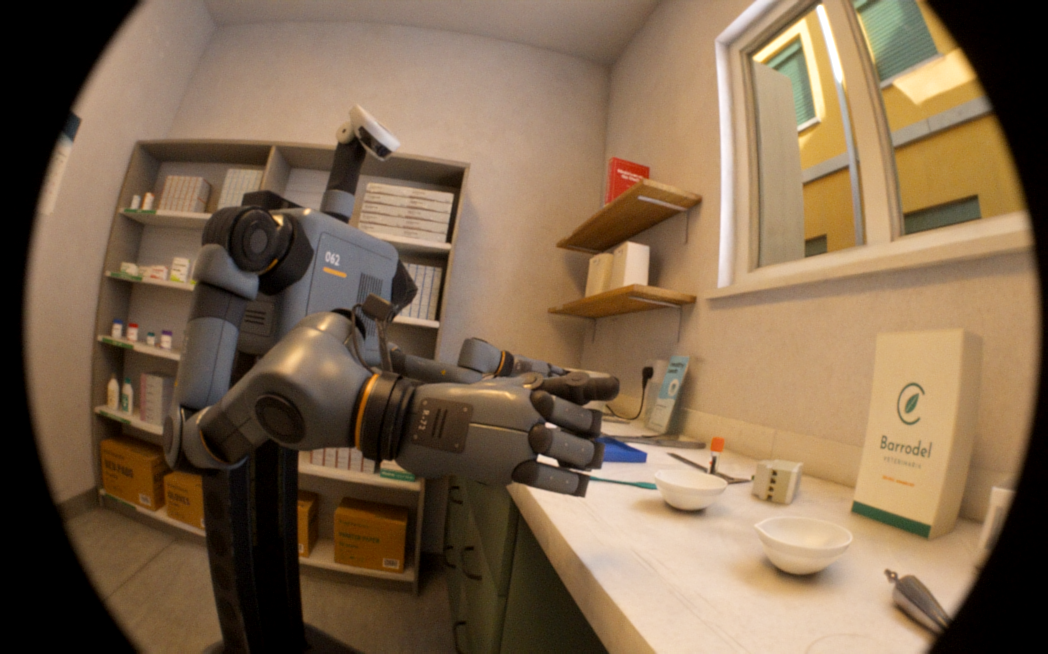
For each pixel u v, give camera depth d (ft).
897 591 0.661
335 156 2.552
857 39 2.198
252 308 2.092
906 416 1.295
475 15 6.291
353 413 0.961
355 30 6.397
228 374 1.722
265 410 0.915
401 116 6.565
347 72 6.371
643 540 1.261
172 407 1.506
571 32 6.537
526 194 6.961
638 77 6.050
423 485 5.559
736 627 0.724
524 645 2.294
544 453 0.959
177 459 1.435
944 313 1.539
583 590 1.030
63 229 3.383
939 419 1.117
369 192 5.687
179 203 5.046
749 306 3.276
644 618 0.786
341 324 1.162
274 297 2.050
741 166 3.780
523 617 2.301
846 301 2.280
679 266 4.465
